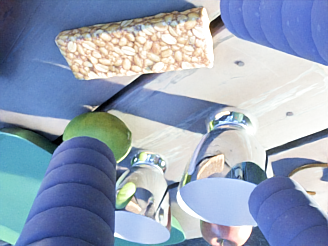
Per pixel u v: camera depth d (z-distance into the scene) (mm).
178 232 494
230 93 271
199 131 318
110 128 290
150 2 221
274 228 66
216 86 268
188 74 264
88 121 292
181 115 305
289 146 311
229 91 269
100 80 290
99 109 342
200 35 217
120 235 358
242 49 235
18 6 245
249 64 244
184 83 272
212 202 289
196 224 491
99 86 296
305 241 59
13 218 638
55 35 260
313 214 64
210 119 291
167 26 217
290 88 254
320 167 317
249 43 230
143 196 310
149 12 227
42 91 318
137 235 362
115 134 290
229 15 55
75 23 247
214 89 271
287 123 285
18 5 244
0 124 381
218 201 290
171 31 219
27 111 349
